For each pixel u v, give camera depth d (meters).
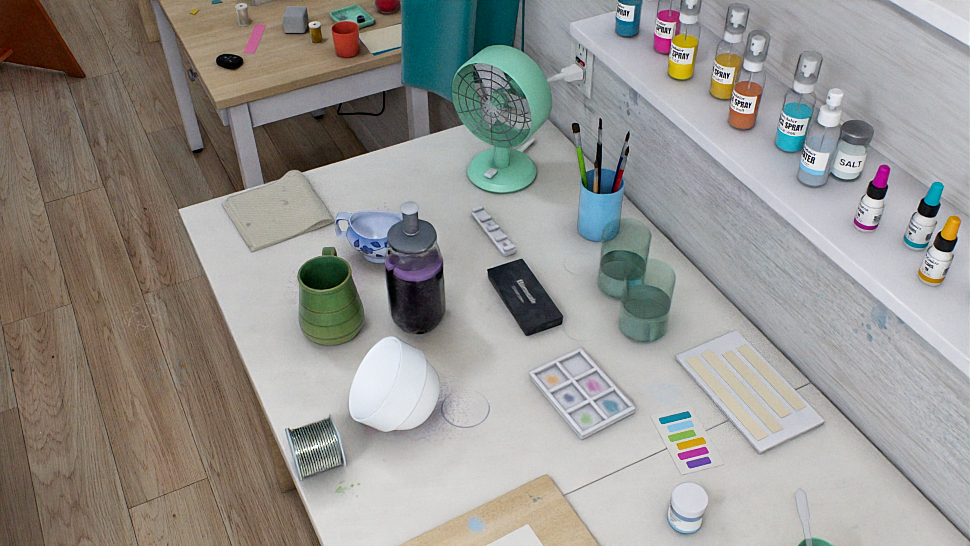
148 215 2.881
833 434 1.274
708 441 1.268
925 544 1.153
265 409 1.317
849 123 1.029
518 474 1.233
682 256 1.535
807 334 1.331
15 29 3.354
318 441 1.196
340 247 1.560
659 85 1.207
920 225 0.954
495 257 1.538
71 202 2.931
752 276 1.405
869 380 1.243
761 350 1.386
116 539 2.074
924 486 1.213
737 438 1.271
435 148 1.758
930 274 0.928
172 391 2.377
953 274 0.949
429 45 1.809
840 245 0.982
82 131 3.209
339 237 1.521
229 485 2.172
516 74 1.513
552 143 1.766
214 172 3.034
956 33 0.767
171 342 2.498
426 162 1.727
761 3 1.199
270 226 1.589
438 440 1.274
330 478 1.232
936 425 1.158
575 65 1.661
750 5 1.219
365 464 1.247
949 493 1.176
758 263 1.381
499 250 1.545
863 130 1.019
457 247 1.557
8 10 3.290
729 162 1.097
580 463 1.245
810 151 1.024
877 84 1.070
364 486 1.222
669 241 1.562
